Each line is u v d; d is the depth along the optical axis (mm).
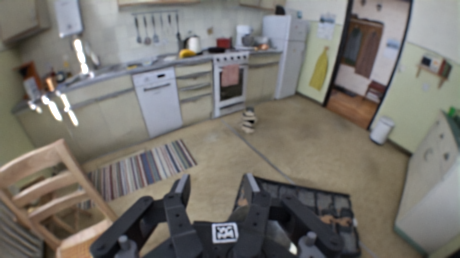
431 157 853
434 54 991
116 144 1705
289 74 2668
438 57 955
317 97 2780
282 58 2461
